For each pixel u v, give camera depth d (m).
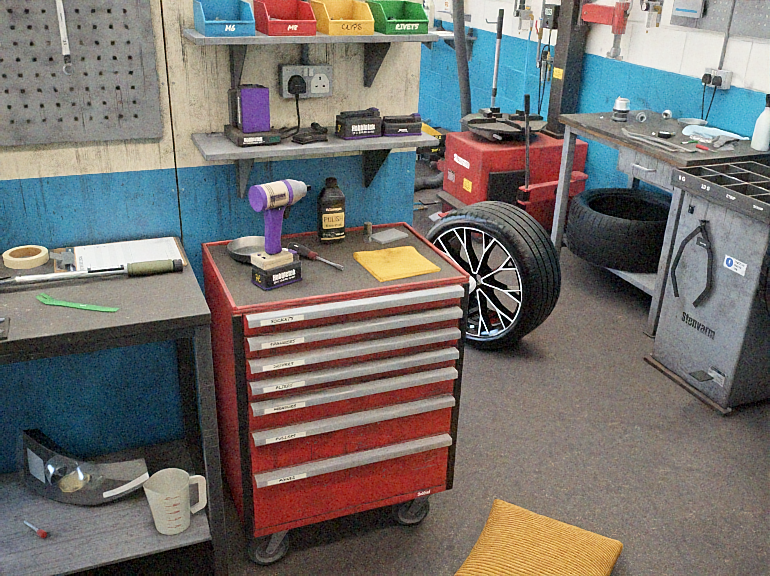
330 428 2.088
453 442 2.325
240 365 1.936
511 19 5.616
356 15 2.115
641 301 4.119
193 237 2.258
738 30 3.717
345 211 2.412
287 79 2.127
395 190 2.448
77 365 2.284
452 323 2.139
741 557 2.391
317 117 2.252
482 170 4.657
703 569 2.339
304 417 2.078
